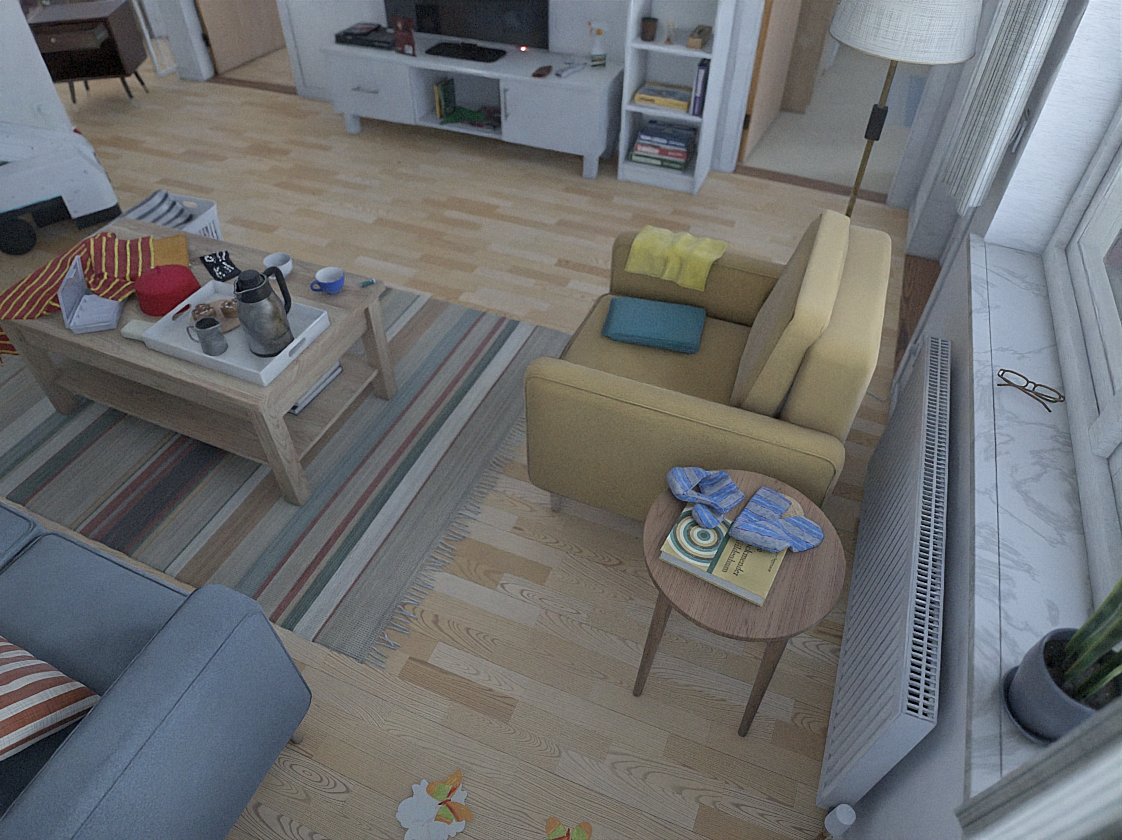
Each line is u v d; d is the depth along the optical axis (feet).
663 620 4.956
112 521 7.024
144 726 3.704
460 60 11.956
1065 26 5.198
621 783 5.377
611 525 7.114
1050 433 4.422
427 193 11.940
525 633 6.268
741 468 5.526
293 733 5.371
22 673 4.063
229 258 7.647
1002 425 4.468
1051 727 2.914
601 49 11.490
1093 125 5.181
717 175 12.546
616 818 5.197
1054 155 5.429
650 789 5.346
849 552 6.906
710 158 12.408
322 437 7.894
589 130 11.632
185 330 6.723
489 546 6.918
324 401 7.590
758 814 5.218
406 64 12.071
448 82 12.578
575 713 5.764
